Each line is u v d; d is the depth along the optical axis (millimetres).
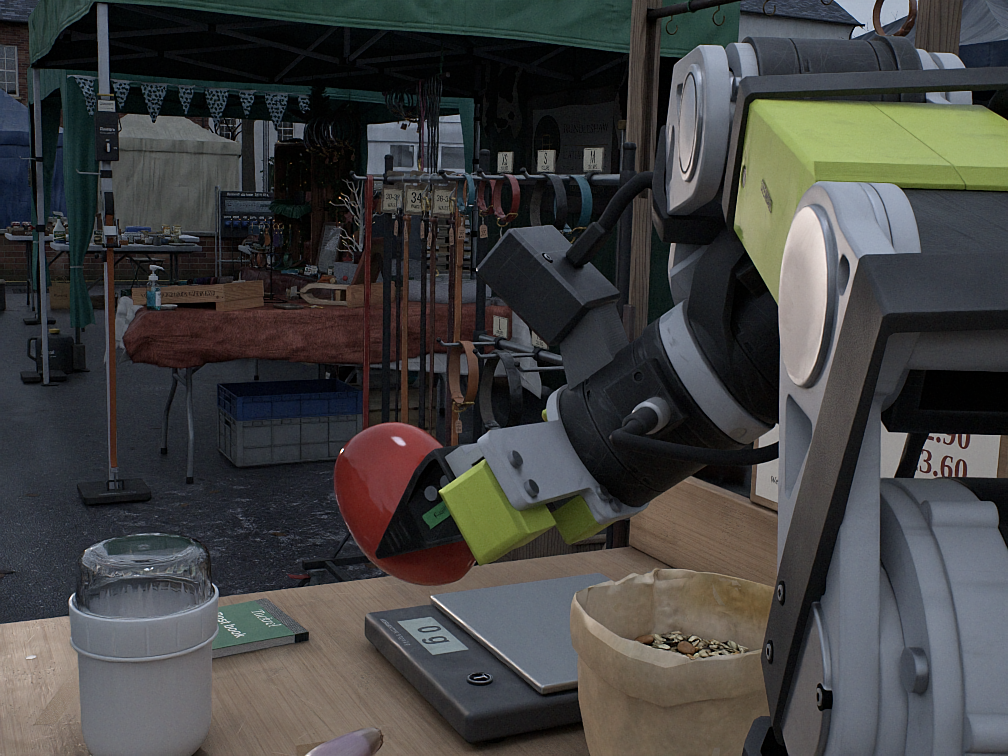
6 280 14490
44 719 929
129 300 5284
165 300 5045
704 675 735
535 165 7573
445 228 19347
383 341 3616
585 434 428
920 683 197
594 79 6956
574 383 443
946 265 196
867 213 218
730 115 355
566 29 5333
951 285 191
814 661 220
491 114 8051
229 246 15636
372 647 1096
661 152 426
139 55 7336
